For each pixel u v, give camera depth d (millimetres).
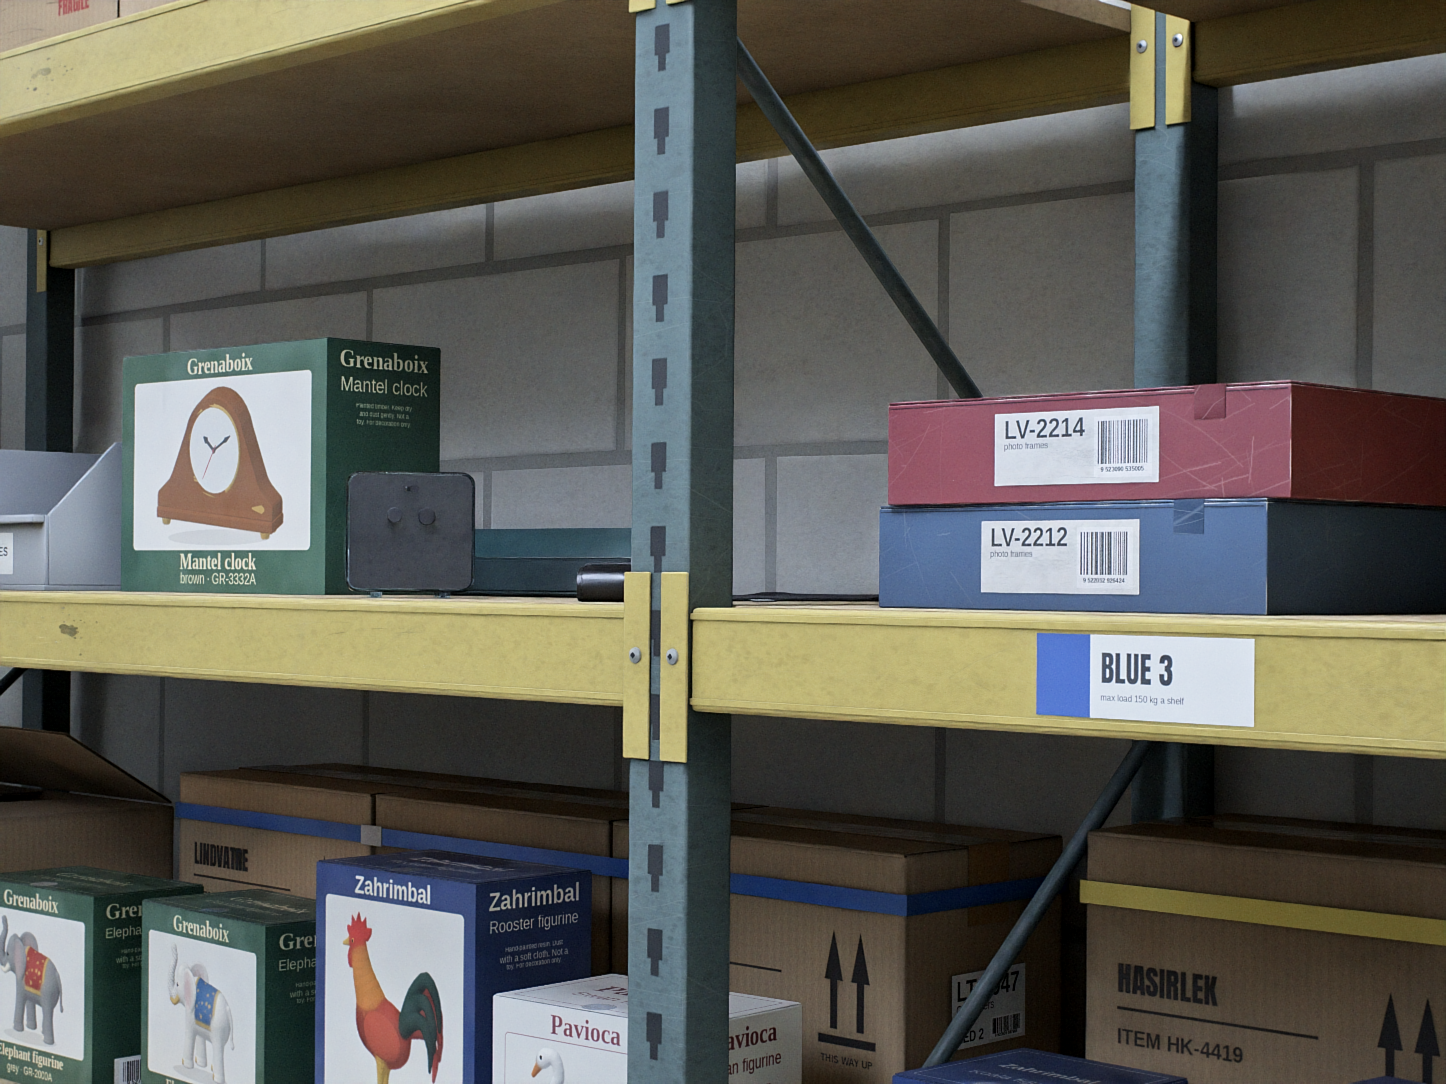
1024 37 1858
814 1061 1804
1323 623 1137
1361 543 1296
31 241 2990
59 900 2163
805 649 1367
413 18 1625
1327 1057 1504
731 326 1457
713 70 1446
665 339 1446
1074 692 1235
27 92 1983
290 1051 1978
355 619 1662
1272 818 1715
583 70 1994
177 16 1827
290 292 2728
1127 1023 1606
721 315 1451
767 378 2204
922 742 2070
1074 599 1325
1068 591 1327
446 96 2107
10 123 2008
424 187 2448
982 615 1280
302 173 2521
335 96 2110
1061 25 1816
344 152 2393
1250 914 1540
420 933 1814
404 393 1953
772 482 2199
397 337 2586
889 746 2096
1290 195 1822
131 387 2077
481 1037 1775
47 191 2653
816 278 2163
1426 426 1330
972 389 1650
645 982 1451
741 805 2097
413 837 2135
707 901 1442
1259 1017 1538
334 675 1678
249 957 1979
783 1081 1667
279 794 2279
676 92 1442
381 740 2599
